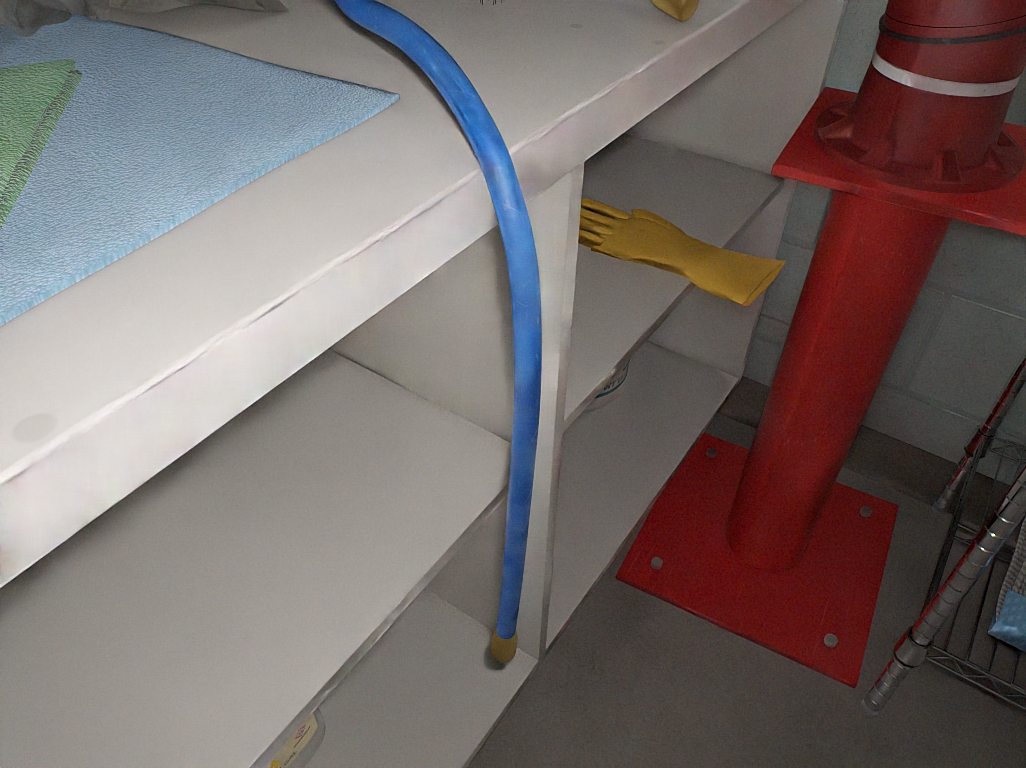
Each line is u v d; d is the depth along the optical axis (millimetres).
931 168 759
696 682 1119
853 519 1324
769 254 1255
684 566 1250
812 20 1026
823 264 906
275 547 662
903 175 751
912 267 853
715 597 1208
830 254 890
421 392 817
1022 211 722
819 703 1098
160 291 293
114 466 256
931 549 1296
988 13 674
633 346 872
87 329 275
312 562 651
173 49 474
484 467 732
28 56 466
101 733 543
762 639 1156
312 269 305
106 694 564
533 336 396
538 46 494
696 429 1334
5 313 276
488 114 363
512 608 563
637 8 555
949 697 1106
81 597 623
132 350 267
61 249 307
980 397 1215
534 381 414
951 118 732
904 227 818
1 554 234
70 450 240
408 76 454
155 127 395
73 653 587
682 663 1140
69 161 366
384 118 410
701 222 1070
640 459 1281
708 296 1370
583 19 535
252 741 540
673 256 976
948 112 729
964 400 1233
